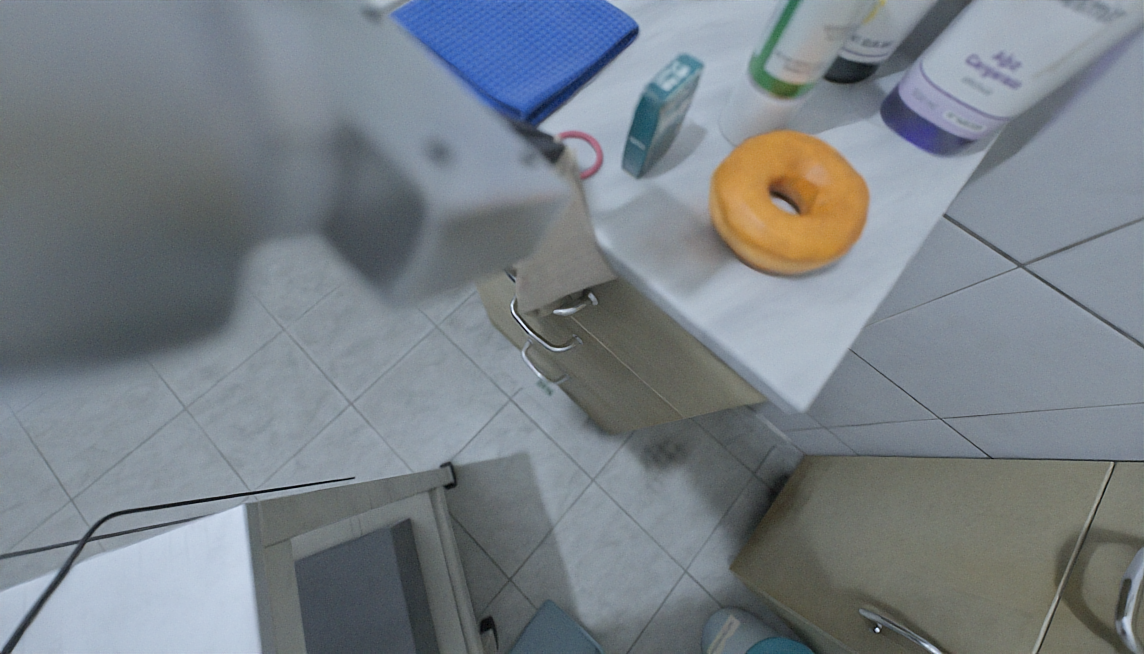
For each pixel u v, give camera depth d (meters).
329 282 1.138
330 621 0.614
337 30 0.101
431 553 0.737
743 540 0.964
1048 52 0.211
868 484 0.697
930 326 0.483
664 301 0.244
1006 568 0.435
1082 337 0.378
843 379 0.668
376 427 1.016
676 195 0.264
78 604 0.270
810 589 0.632
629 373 0.453
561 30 0.292
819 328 0.237
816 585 0.628
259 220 0.072
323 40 0.091
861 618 0.505
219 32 0.057
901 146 0.284
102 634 0.265
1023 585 0.412
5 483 0.944
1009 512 0.474
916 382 0.561
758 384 0.235
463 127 0.111
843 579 0.595
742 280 0.245
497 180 0.100
